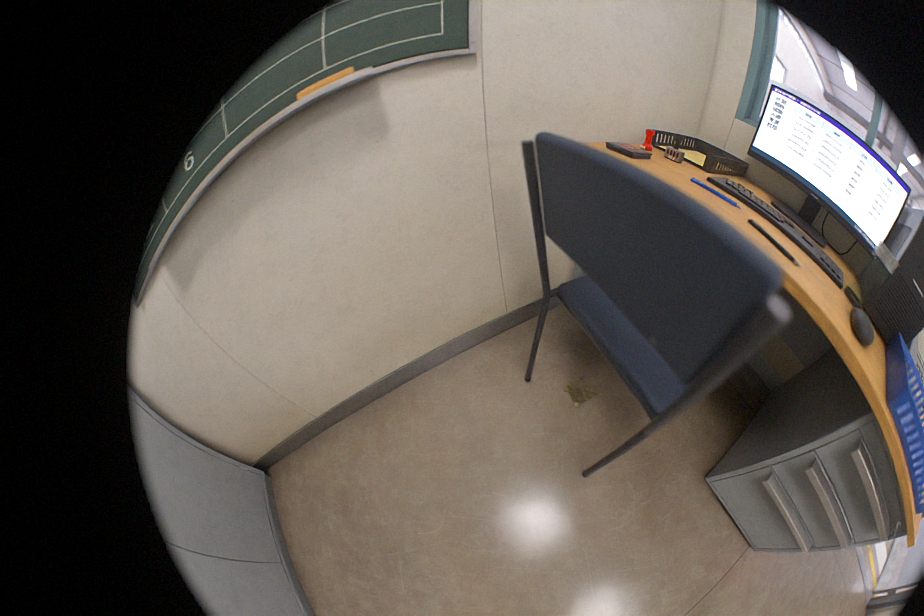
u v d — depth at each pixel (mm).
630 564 687
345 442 835
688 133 696
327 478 747
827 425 354
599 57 347
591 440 909
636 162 484
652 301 302
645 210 225
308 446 798
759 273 150
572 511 782
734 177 598
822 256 345
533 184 388
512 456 869
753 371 1088
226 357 337
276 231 300
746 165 583
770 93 265
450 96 327
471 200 591
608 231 303
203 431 310
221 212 139
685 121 636
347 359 714
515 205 680
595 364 1069
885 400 184
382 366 847
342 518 680
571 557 702
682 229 199
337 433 849
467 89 330
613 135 609
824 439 339
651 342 350
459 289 816
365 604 516
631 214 247
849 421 277
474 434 901
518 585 645
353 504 717
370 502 733
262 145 130
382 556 638
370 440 853
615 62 369
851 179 229
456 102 347
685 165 546
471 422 923
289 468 728
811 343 693
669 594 618
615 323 583
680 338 286
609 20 226
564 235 416
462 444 880
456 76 289
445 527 727
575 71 376
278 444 686
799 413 543
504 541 721
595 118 533
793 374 881
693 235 191
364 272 555
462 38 197
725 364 217
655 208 212
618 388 1017
